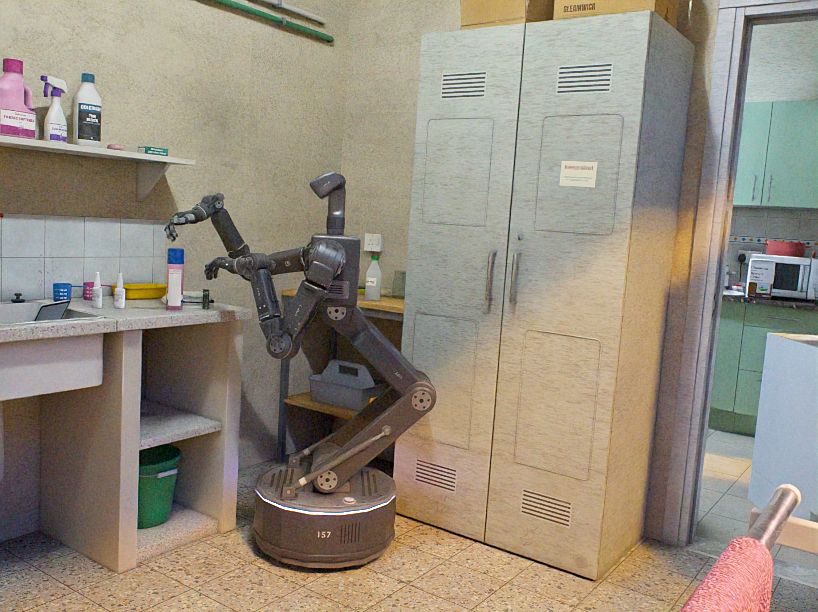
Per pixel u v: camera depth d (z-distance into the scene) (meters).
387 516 2.666
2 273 2.554
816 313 4.471
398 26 3.658
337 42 3.779
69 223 2.728
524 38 2.692
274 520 2.579
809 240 4.987
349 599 2.429
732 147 2.856
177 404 2.961
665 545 3.015
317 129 3.736
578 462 2.656
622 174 2.508
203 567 2.579
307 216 3.751
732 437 4.735
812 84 4.936
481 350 2.857
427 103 2.935
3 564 2.509
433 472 3.016
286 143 3.575
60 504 2.674
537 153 2.680
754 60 5.127
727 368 4.777
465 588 2.552
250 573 2.559
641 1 2.582
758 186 4.853
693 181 2.907
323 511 2.519
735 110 2.826
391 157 3.725
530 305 2.729
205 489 2.892
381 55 3.726
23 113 2.398
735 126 2.849
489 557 2.802
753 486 3.577
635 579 2.701
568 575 2.698
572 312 2.637
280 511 2.556
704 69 2.861
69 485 2.633
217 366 2.812
